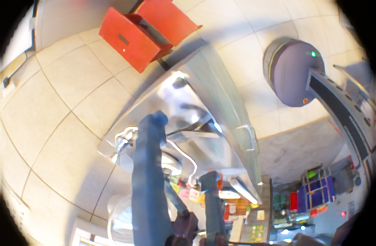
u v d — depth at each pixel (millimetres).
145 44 391
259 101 930
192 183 468
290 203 2093
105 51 452
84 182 270
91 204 255
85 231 136
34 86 127
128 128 245
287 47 349
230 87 502
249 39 576
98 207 271
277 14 320
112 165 390
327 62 294
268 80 652
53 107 220
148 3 367
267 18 388
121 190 380
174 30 501
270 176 2023
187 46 761
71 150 265
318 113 675
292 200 2043
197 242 170
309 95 462
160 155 84
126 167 423
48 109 199
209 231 90
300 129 938
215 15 516
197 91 143
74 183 235
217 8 468
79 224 146
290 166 1552
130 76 579
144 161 71
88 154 320
